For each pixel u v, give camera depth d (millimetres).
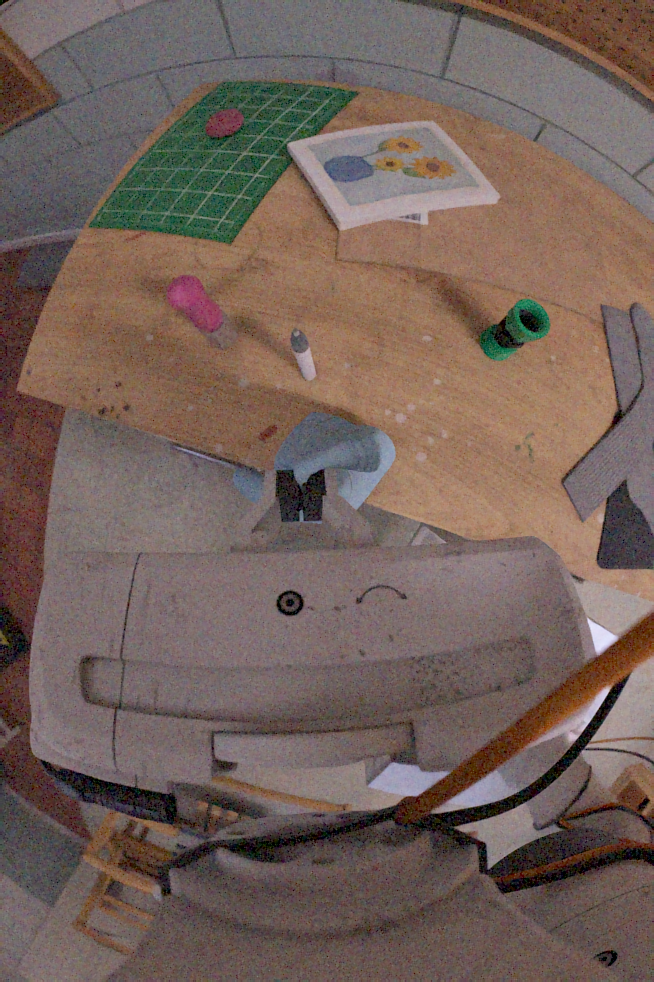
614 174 263
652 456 353
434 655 90
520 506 375
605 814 196
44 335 356
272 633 90
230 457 375
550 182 304
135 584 95
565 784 263
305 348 259
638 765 1330
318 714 79
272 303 352
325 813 87
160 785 68
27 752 1433
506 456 369
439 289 345
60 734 61
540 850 79
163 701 76
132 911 511
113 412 370
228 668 85
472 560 108
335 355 359
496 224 325
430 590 101
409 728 74
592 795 224
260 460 375
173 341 359
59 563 97
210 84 280
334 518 134
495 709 73
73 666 75
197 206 329
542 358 352
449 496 376
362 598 98
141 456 1137
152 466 1141
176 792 1369
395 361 359
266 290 350
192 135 305
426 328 353
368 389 363
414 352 357
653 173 196
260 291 350
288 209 333
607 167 258
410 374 360
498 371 356
